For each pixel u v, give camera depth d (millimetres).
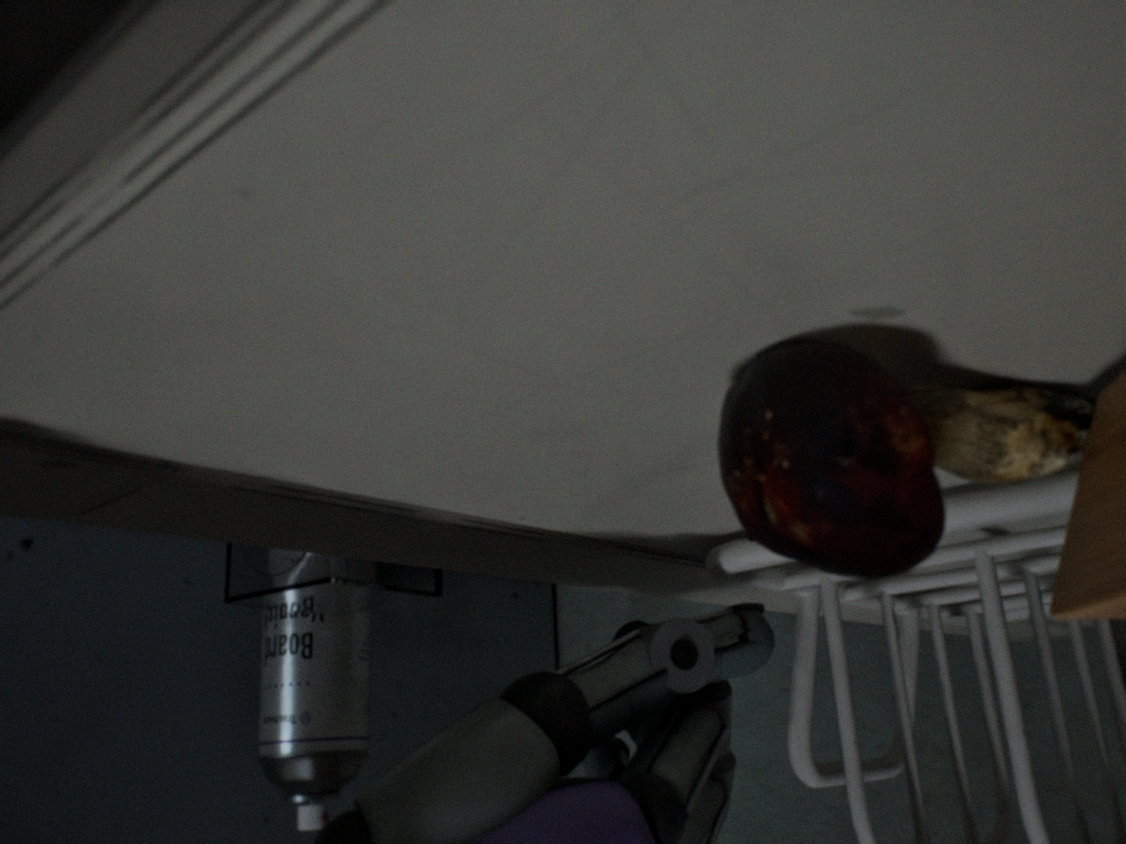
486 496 206
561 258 111
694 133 90
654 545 264
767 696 766
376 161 91
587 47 78
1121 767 603
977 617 366
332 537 233
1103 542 141
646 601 859
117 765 596
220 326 122
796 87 84
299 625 606
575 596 912
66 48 99
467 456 179
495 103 84
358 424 159
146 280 110
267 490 193
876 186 100
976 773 656
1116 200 106
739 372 147
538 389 149
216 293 114
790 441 128
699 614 821
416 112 85
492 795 194
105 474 176
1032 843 234
